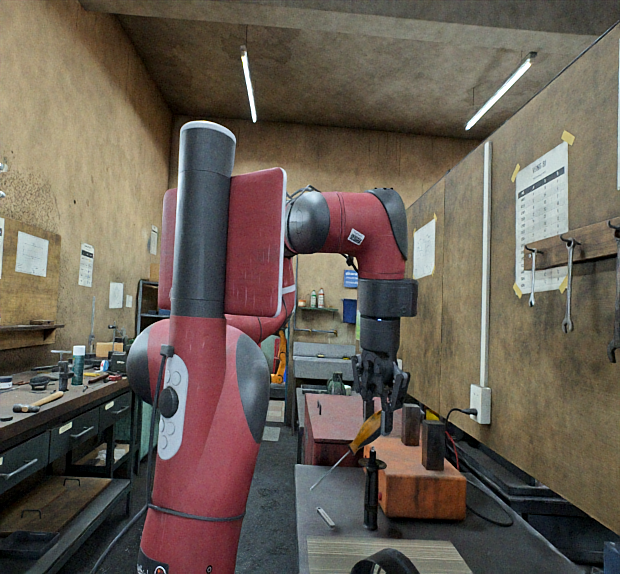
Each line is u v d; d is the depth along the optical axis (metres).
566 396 0.883
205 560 0.466
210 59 4.101
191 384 0.486
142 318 4.557
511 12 2.948
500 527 0.963
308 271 5.336
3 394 1.893
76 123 2.997
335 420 1.590
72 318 3.064
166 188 5.216
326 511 0.990
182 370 0.488
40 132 2.580
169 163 5.291
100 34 3.297
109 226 3.625
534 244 0.994
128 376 0.646
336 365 4.877
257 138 5.378
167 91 4.765
